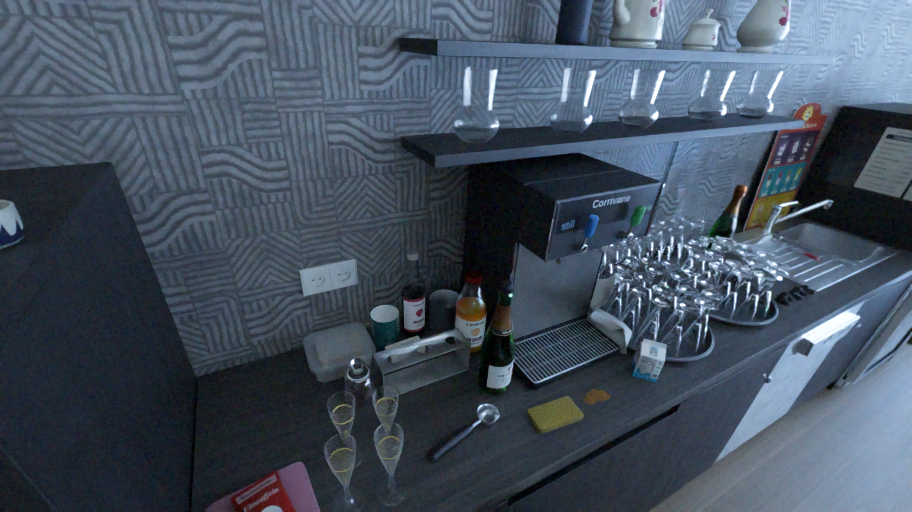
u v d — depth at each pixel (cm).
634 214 91.0
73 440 43.0
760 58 119.7
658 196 95.6
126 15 66.5
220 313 98.3
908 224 186.9
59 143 70.0
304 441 88.1
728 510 165.5
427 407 97.5
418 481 81.3
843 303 145.9
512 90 107.6
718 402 129.0
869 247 193.5
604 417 97.1
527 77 107.9
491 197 101.6
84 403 46.8
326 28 80.8
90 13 64.5
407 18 87.0
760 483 176.5
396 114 95.8
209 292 94.6
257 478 80.5
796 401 194.2
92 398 48.9
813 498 171.5
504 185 95.3
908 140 181.0
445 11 90.0
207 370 103.9
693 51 105.0
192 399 94.7
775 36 124.3
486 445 89.1
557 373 105.0
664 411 104.1
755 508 166.7
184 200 83.2
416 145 91.2
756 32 125.4
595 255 113.2
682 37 127.8
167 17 69.0
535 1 98.9
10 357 36.1
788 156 192.7
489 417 95.4
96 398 49.9
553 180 91.6
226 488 78.5
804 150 197.9
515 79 106.5
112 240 66.5
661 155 150.9
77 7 63.5
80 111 69.4
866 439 199.0
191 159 80.4
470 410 97.3
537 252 88.9
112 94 70.3
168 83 73.2
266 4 74.5
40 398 39.0
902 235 189.3
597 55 91.1
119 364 58.7
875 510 168.0
